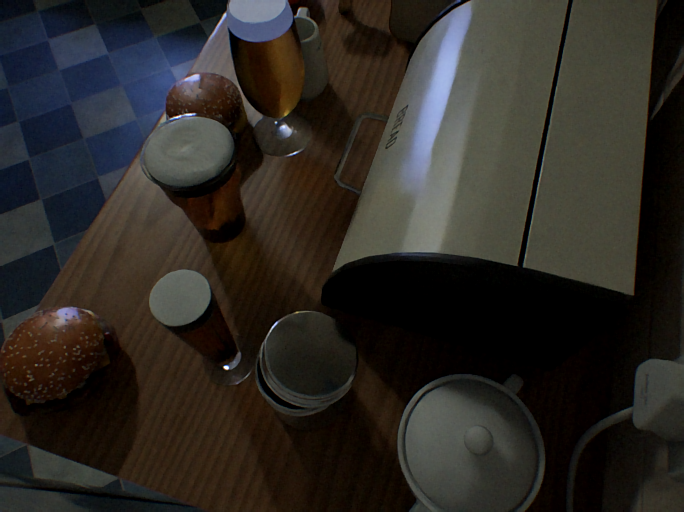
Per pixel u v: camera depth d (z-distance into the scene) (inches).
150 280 24.09
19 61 82.59
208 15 86.76
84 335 20.29
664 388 12.73
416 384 21.54
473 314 19.10
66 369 19.60
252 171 26.88
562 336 18.36
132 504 27.00
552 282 15.61
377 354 22.18
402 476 19.92
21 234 67.63
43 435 20.97
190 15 86.85
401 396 21.33
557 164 17.68
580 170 17.54
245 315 23.16
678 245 18.75
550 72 19.87
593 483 19.66
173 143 20.41
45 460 54.61
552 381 21.47
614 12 21.12
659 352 17.97
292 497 19.68
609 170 17.51
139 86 79.52
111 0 89.05
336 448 20.45
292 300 23.44
